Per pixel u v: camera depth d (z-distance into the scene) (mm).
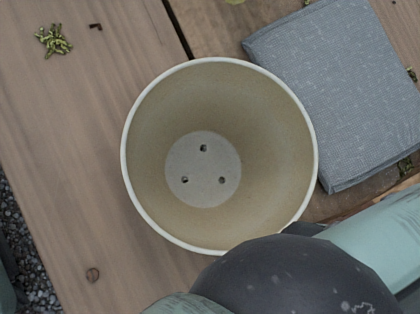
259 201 256
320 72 291
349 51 299
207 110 265
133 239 268
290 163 243
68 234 262
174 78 223
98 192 269
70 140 270
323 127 288
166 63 289
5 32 273
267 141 260
